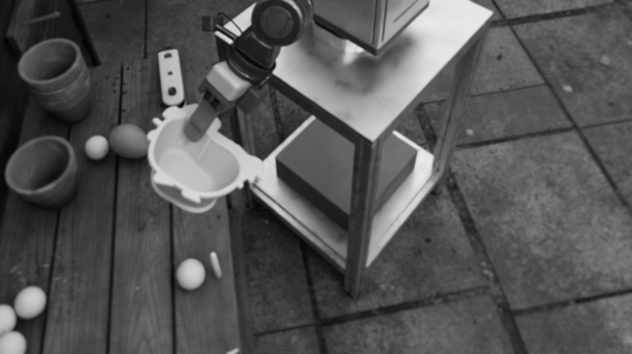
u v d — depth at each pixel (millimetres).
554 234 1708
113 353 833
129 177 1042
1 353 804
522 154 1908
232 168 813
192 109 856
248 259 1699
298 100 1189
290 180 1671
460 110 1502
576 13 2380
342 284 1634
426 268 1654
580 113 2015
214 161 831
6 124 1193
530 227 1727
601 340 1498
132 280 908
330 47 1243
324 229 1598
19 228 981
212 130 837
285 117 2064
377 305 1588
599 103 2041
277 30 739
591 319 1535
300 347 1521
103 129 1122
